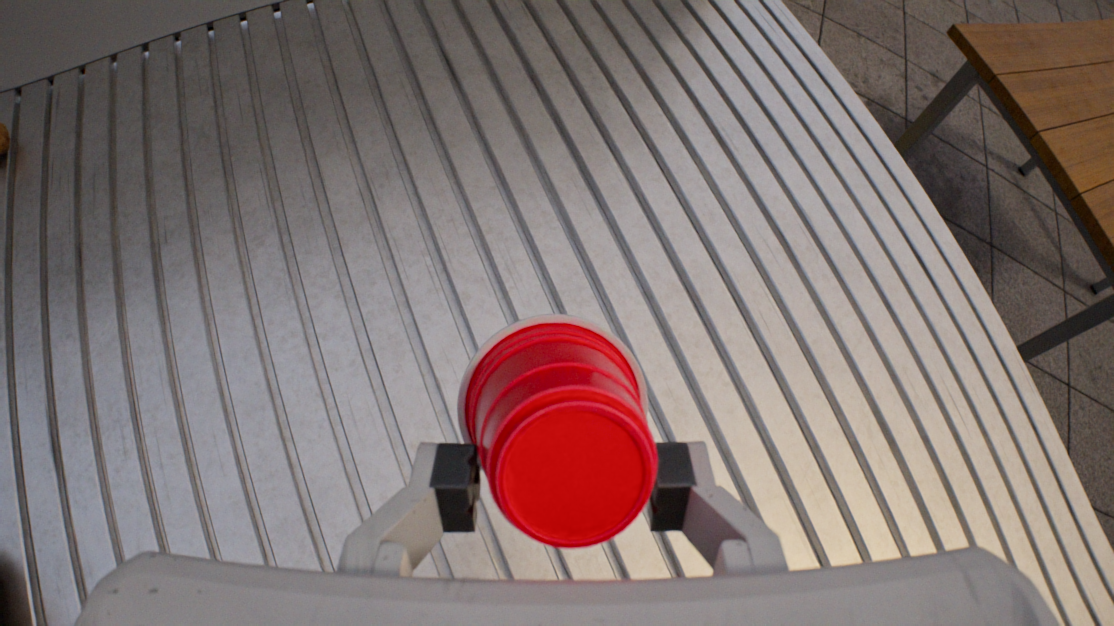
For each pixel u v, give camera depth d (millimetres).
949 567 106
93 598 99
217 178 511
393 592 107
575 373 141
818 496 480
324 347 468
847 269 575
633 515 132
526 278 517
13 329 425
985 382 560
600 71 627
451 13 633
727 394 503
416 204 544
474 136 568
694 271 545
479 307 501
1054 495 514
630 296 525
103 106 525
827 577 108
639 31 664
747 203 586
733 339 524
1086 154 923
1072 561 488
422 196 534
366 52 600
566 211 550
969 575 104
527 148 586
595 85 618
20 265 447
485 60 626
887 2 2367
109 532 384
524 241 545
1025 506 504
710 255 569
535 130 582
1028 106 937
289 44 586
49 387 420
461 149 560
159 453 413
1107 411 1678
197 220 494
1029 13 2705
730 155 615
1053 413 1633
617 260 538
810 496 479
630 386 157
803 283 574
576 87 628
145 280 464
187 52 566
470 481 145
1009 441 530
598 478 131
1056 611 465
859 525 474
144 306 455
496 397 146
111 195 496
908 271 589
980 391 547
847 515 482
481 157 560
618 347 181
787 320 552
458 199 552
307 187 521
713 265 551
